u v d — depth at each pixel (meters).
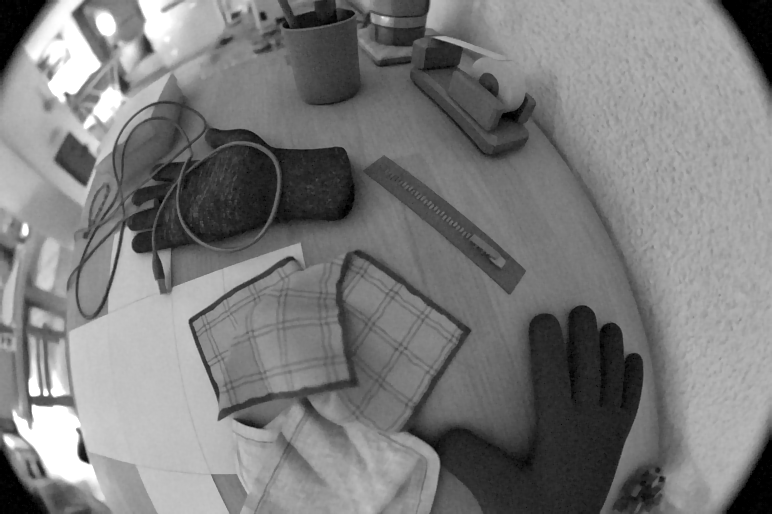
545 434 0.110
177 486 0.104
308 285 0.154
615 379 0.116
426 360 0.150
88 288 0.158
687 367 0.102
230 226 0.161
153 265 0.150
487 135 0.189
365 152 0.206
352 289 0.164
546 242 0.180
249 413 0.135
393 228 0.181
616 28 0.085
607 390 0.116
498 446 0.130
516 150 0.213
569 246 0.179
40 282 0.951
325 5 0.137
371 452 0.120
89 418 0.106
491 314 0.161
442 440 0.122
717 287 0.075
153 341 0.146
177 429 0.124
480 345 0.154
